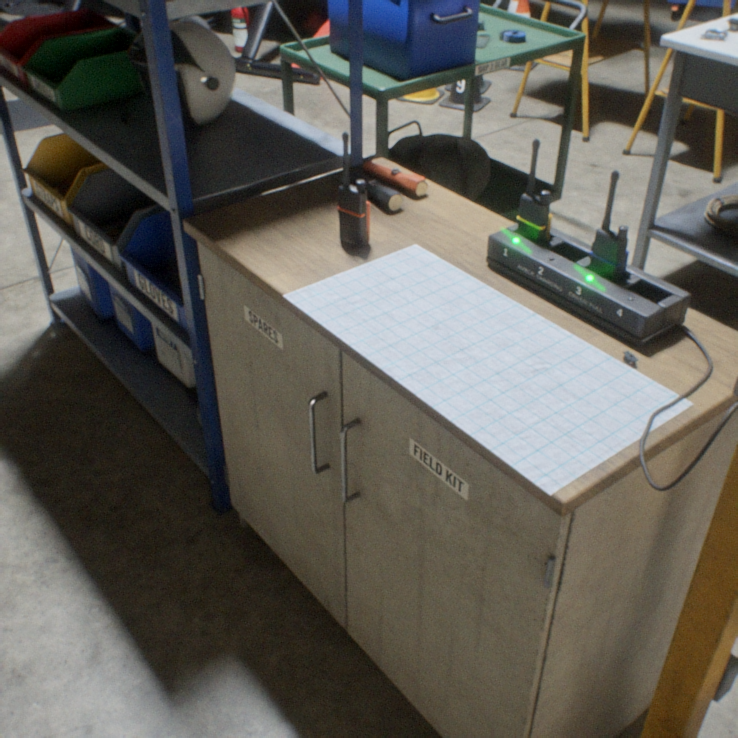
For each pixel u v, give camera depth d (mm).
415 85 2739
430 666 1676
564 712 1560
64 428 2666
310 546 1943
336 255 1660
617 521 1292
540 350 1403
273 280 1584
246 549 2271
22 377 2876
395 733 1856
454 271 1610
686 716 1459
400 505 1531
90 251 2498
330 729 1863
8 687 1948
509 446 1214
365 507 1646
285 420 1796
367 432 1529
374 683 1952
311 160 2029
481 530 1349
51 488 2455
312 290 1554
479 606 1441
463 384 1330
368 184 1849
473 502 1337
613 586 1413
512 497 1250
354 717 1886
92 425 2677
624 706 1784
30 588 2170
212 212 1808
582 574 1305
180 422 2502
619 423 1255
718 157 4061
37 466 2528
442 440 1343
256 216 1794
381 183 1926
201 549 2271
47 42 2382
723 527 1239
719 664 1404
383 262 1637
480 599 1430
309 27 6248
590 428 1246
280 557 2127
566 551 1229
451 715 1681
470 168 3303
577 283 1462
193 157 2041
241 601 2135
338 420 1602
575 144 4508
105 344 2821
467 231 1741
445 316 1485
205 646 2031
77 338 3061
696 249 3093
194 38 2082
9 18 6412
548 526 1207
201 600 2138
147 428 2666
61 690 1941
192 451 2401
